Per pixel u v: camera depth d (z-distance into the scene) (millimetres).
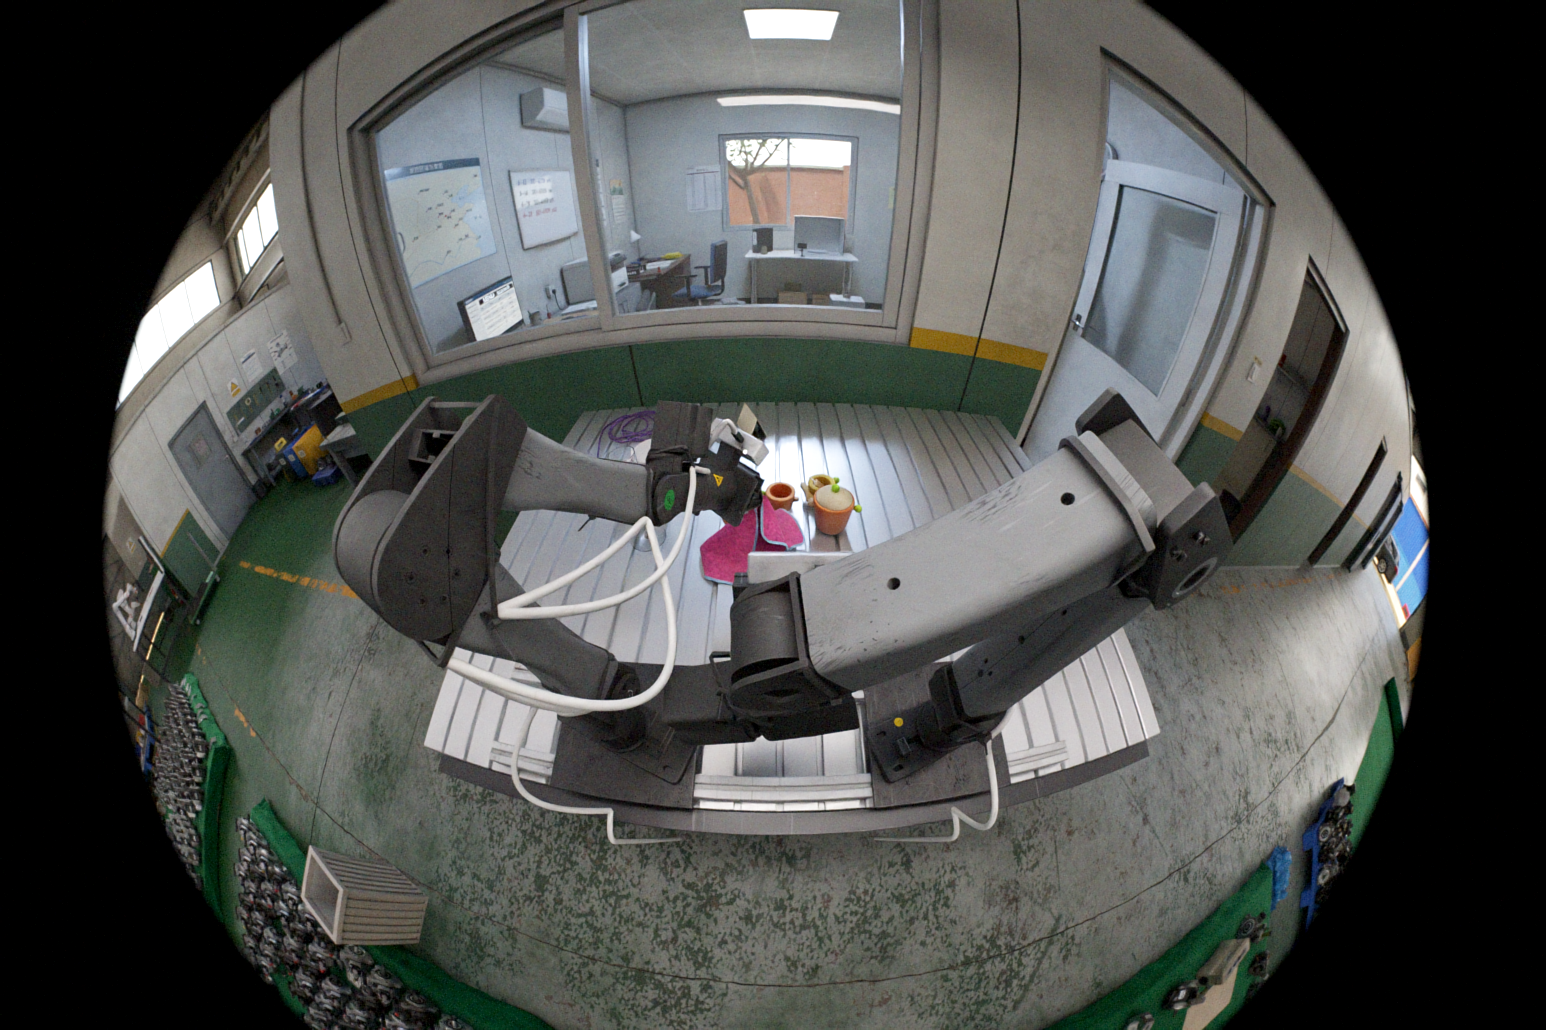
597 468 263
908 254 759
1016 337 862
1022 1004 470
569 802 409
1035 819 950
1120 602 166
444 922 635
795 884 907
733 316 930
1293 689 834
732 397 1096
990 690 281
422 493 126
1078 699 473
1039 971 549
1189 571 123
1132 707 444
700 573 655
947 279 778
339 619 1441
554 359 984
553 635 246
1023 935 670
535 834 957
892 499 772
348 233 476
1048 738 441
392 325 800
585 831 990
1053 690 490
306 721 990
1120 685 475
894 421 991
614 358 995
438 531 139
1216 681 1106
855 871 925
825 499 658
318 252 461
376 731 1081
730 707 245
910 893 856
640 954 725
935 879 876
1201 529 96
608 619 595
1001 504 160
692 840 1001
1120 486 119
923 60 346
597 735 381
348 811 790
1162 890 570
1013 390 991
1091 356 1472
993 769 288
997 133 449
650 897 864
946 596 157
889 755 414
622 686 348
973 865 887
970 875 865
